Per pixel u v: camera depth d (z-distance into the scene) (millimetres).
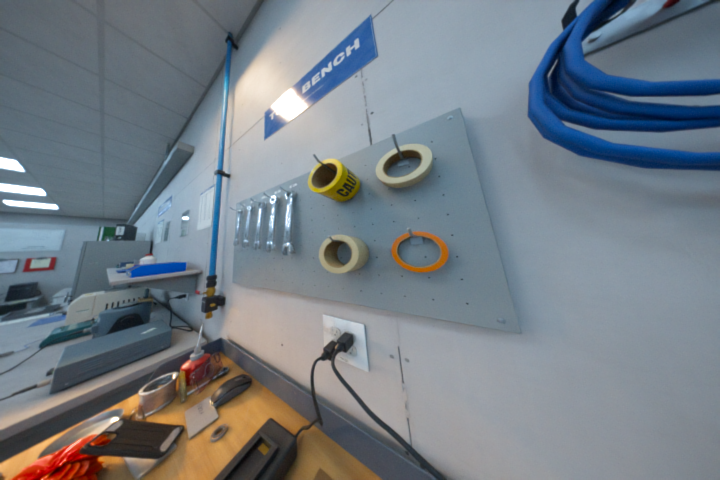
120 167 2433
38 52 1053
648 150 137
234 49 1085
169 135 1846
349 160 390
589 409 182
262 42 830
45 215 4536
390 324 313
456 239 252
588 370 185
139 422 346
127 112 1523
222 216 859
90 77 1214
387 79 382
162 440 327
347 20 485
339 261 353
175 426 359
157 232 1953
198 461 306
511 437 211
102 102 1411
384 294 305
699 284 156
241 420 376
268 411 393
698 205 161
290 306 478
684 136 169
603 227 190
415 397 276
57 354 690
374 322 331
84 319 1005
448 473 241
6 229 2449
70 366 506
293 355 448
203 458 310
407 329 295
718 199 156
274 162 625
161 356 634
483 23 284
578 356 190
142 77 1235
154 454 303
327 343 383
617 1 173
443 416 252
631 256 178
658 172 175
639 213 178
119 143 1926
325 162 321
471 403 236
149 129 1742
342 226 379
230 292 705
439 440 252
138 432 328
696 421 150
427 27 341
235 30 1004
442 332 265
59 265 2742
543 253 214
